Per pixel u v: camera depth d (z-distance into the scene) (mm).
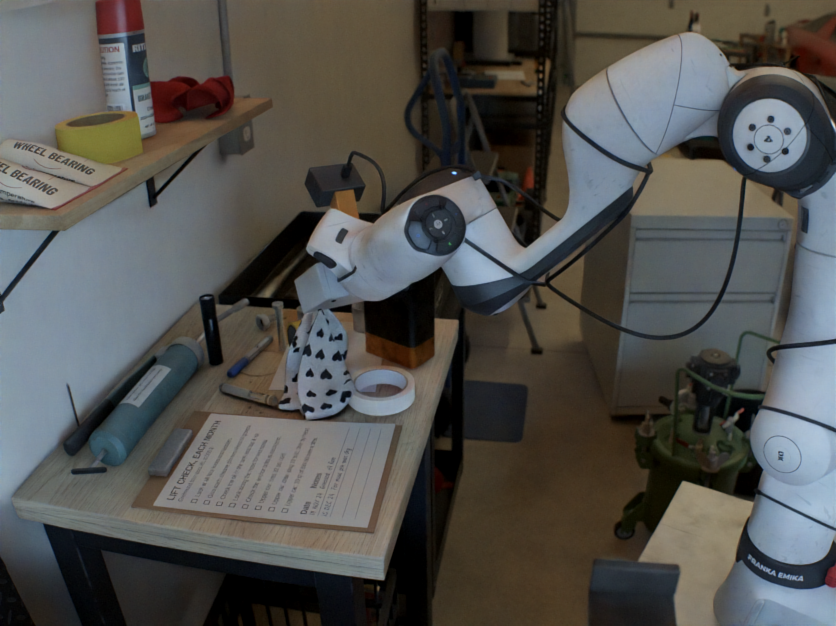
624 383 2562
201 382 1223
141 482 991
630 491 2339
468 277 923
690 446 1884
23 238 975
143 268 1306
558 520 2233
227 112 1180
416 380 1221
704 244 2332
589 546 2128
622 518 2121
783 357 778
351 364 1268
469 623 1888
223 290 1548
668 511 1165
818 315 736
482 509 2290
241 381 1225
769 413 755
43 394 1042
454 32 4687
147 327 1334
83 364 1141
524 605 1937
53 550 1032
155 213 1332
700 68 713
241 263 1736
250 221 1769
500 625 1879
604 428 2652
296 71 1984
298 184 2079
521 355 3132
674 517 1151
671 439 1951
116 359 1237
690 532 1118
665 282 2393
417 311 1212
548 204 4878
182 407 1158
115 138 917
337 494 964
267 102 1265
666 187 2561
